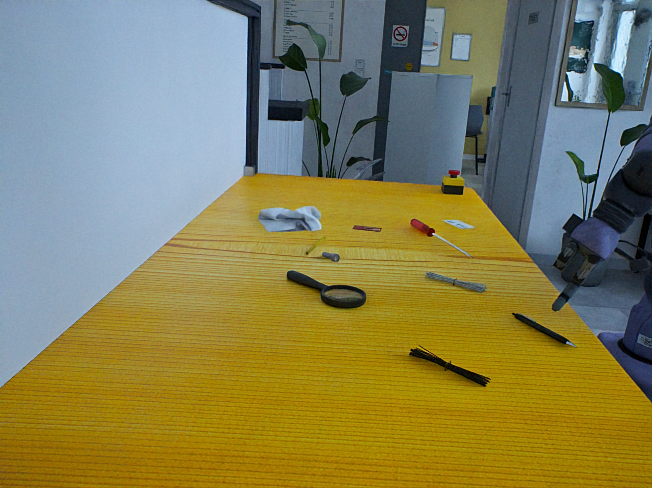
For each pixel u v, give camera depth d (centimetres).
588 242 94.9
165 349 86.6
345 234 150.4
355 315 102.2
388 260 132.2
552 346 94.8
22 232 76.8
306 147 481.9
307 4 448.3
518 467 65.2
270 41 459.1
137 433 67.2
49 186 82.6
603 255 94.7
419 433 70.2
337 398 76.5
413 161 486.3
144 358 83.7
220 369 82.0
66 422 68.4
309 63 462.4
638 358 134.2
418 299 110.9
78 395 73.9
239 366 83.1
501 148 456.7
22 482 58.6
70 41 85.4
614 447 69.7
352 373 83.0
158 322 95.2
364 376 82.3
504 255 140.7
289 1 448.3
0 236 72.1
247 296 107.7
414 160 485.6
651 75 344.6
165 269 118.8
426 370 85.0
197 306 102.1
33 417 69.0
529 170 381.6
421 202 191.3
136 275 114.7
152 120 120.7
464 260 135.3
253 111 214.3
